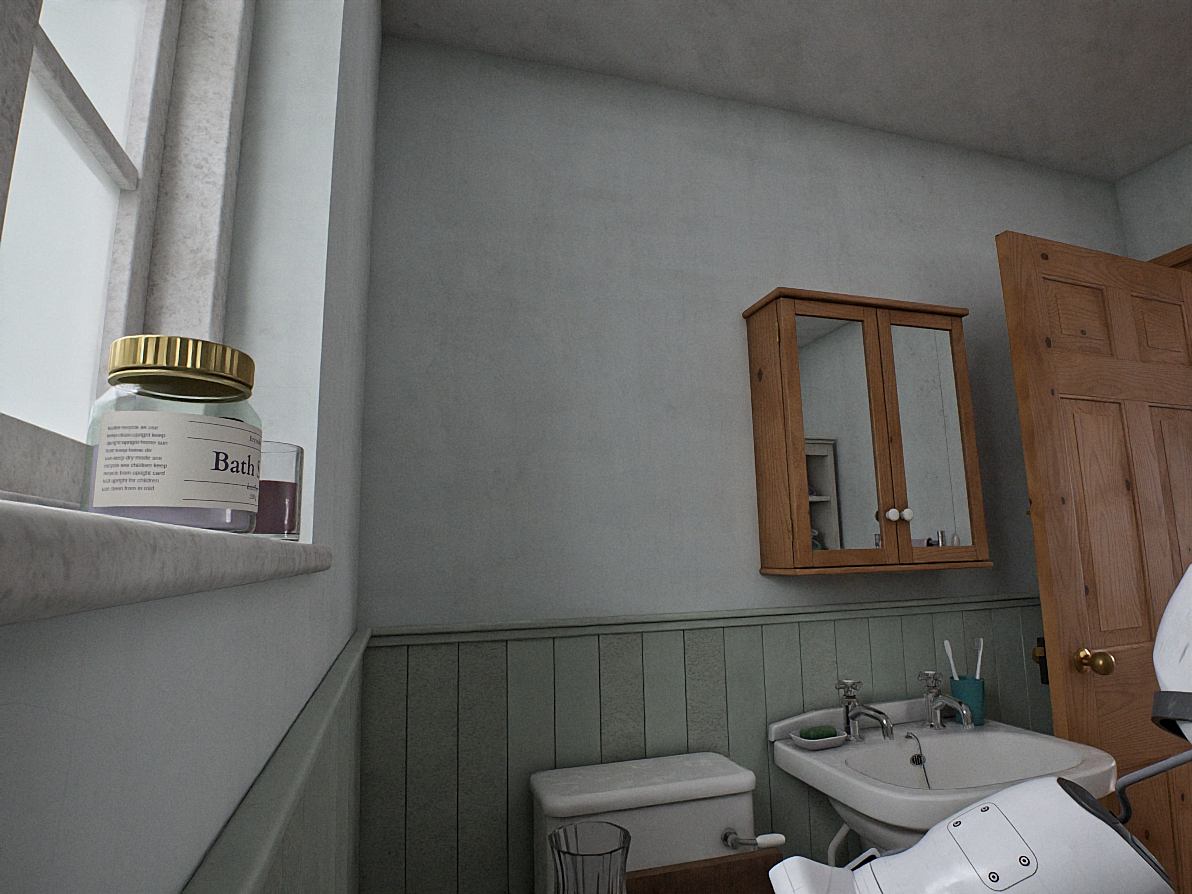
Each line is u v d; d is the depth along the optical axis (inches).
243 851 11.44
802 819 56.14
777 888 13.41
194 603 10.88
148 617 8.88
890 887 13.76
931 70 62.86
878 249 69.32
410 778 47.95
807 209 67.45
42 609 5.12
